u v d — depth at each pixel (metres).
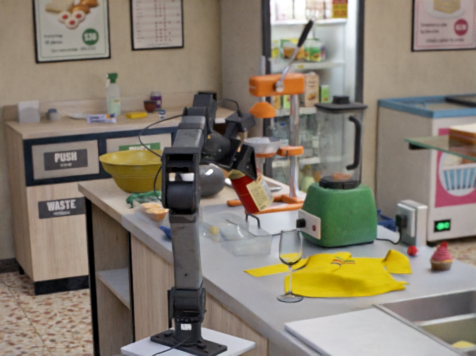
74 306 5.281
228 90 5.918
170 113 5.697
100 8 5.620
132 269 3.467
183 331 2.299
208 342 2.330
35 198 5.246
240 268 2.774
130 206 3.541
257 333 2.469
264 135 5.525
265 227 3.171
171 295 2.303
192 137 2.235
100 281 4.112
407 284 2.565
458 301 2.530
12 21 5.484
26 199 5.252
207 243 3.036
